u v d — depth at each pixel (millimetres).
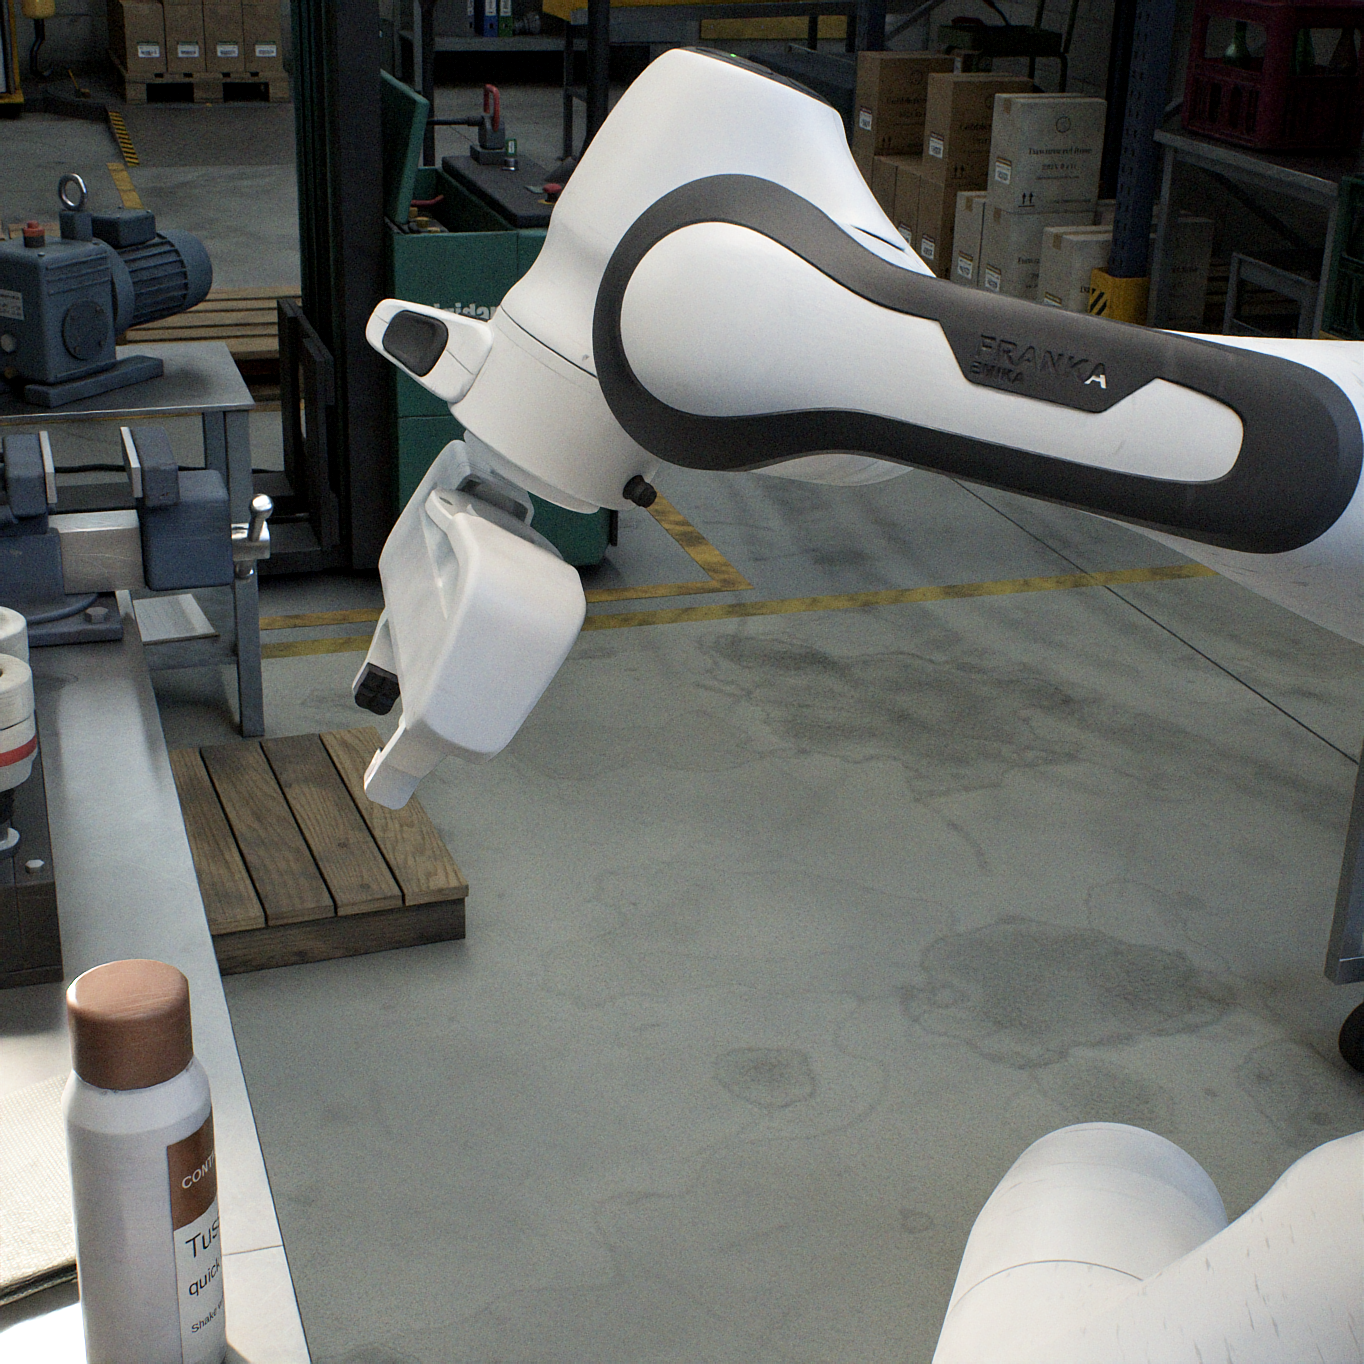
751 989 3075
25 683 1281
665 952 3165
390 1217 2562
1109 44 8092
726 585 4632
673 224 710
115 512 1907
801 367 696
